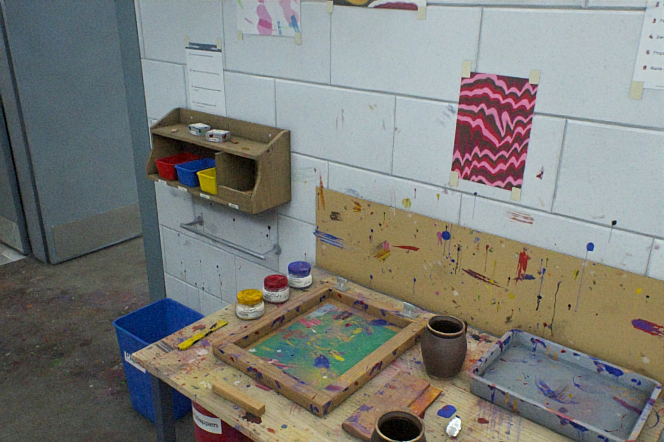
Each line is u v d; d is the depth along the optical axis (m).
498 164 1.612
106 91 4.068
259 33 2.039
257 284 2.443
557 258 1.578
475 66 1.583
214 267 2.605
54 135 3.868
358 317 1.849
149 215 2.823
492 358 1.598
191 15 2.236
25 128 3.792
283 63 2.010
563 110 1.467
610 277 1.504
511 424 1.416
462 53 1.591
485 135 1.613
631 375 1.511
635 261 1.460
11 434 2.586
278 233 2.273
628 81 1.359
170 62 2.403
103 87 4.045
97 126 4.079
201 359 1.643
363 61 1.800
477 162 1.650
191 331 1.774
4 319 3.449
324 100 1.940
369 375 1.553
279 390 1.502
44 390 2.858
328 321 1.825
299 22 1.914
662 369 1.488
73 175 4.032
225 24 2.135
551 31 1.434
